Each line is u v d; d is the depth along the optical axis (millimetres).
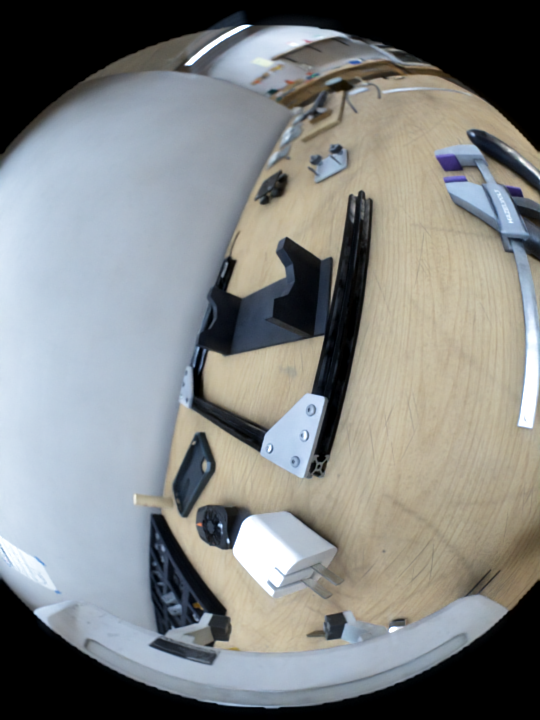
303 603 154
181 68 647
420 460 138
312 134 383
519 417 79
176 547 358
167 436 507
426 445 138
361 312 209
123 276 429
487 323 118
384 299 193
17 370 297
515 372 96
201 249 521
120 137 325
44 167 204
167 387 504
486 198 96
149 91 279
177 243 487
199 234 513
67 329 369
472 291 130
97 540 385
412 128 173
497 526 71
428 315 158
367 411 182
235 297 382
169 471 473
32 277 298
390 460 155
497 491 84
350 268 204
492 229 111
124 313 440
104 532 401
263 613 179
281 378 272
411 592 93
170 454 487
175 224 477
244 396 319
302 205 335
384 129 219
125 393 452
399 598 97
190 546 338
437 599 71
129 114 298
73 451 380
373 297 203
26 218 239
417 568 103
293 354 267
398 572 112
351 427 190
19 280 275
